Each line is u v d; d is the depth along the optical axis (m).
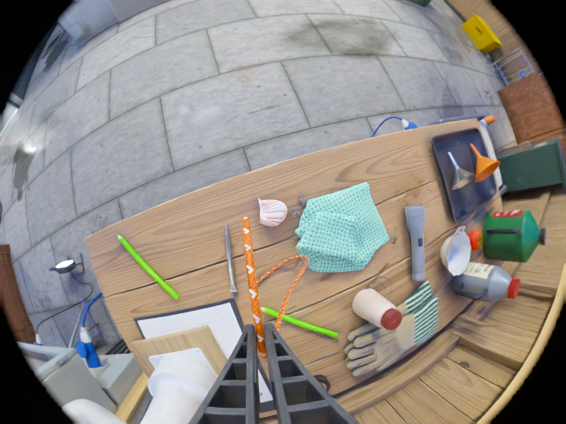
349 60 1.437
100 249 0.342
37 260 0.988
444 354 0.395
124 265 0.349
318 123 1.364
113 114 1.175
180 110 1.248
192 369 0.295
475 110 1.670
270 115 1.325
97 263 0.339
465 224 0.461
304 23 1.411
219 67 1.296
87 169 1.132
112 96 1.174
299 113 1.351
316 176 0.407
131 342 0.338
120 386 0.382
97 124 1.151
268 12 1.376
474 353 0.328
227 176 1.272
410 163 0.440
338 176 0.413
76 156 1.115
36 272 0.974
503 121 1.816
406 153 0.440
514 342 0.221
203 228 0.376
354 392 0.413
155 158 1.215
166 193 1.217
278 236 0.392
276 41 1.364
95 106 1.148
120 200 1.168
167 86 1.241
